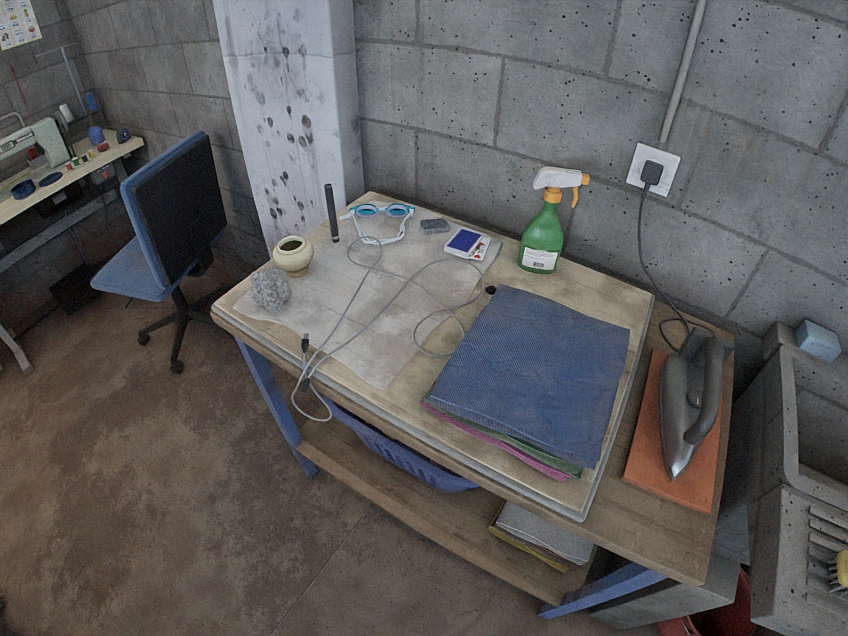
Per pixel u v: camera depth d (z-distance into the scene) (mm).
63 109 1538
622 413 604
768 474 505
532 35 647
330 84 860
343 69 856
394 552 1165
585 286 804
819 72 420
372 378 637
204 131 1375
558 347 597
